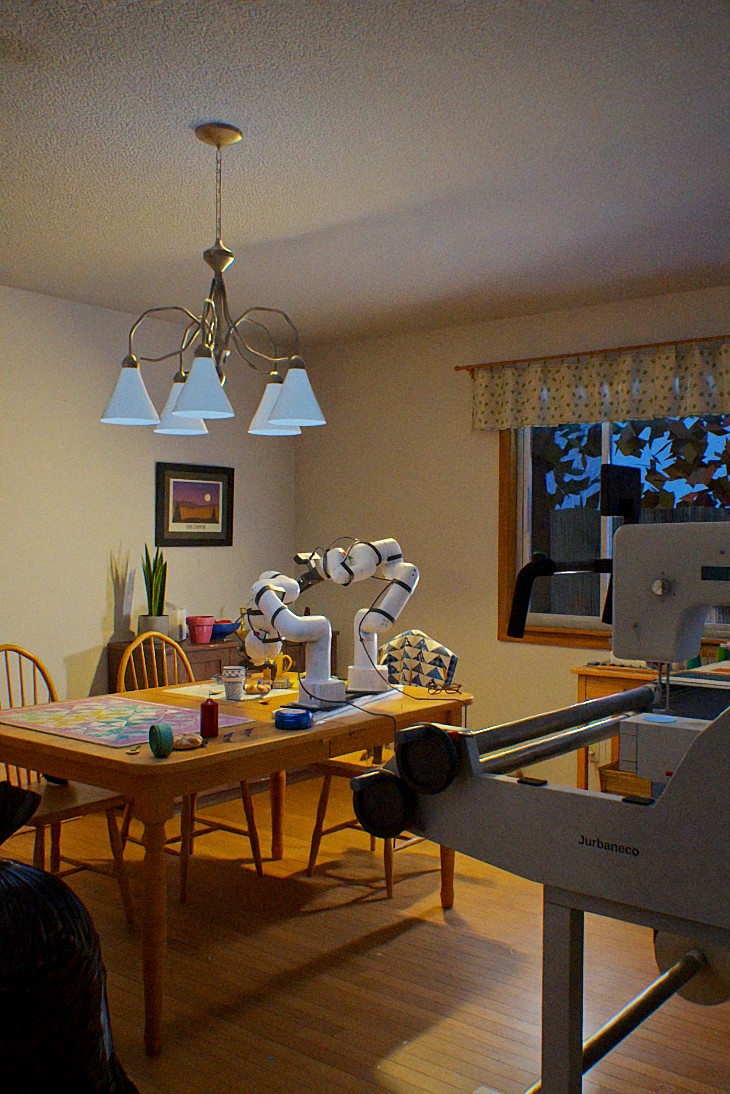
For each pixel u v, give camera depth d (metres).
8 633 4.561
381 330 5.439
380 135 2.803
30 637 4.649
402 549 5.537
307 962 3.164
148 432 5.163
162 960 2.591
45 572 4.706
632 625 1.900
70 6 2.131
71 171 3.096
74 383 4.814
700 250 3.896
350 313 5.032
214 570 5.532
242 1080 2.475
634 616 1.897
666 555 1.858
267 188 3.236
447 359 5.344
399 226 3.621
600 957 3.217
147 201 3.369
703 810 1.445
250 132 2.789
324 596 5.890
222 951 3.244
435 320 5.180
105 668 4.978
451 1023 2.773
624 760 1.920
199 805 4.930
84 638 4.879
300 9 2.137
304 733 2.916
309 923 3.484
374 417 5.650
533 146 2.875
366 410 5.685
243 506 5.696
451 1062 2.567
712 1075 2.513
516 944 3.316
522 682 5.080
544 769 5.007
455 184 3.188
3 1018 2.137
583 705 2.108
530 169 3.054
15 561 4.583
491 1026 2.757
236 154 2.950
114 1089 2.348
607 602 2.197
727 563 1.789
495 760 2.005
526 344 5.050
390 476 5.584
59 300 4.742
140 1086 2.445
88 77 2.461
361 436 5.709
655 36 2.242
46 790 3.479
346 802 5.079
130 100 2.589
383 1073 2.512
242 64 2.388
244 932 3.401
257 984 3.006
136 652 4.835
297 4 2.117
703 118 2.676
